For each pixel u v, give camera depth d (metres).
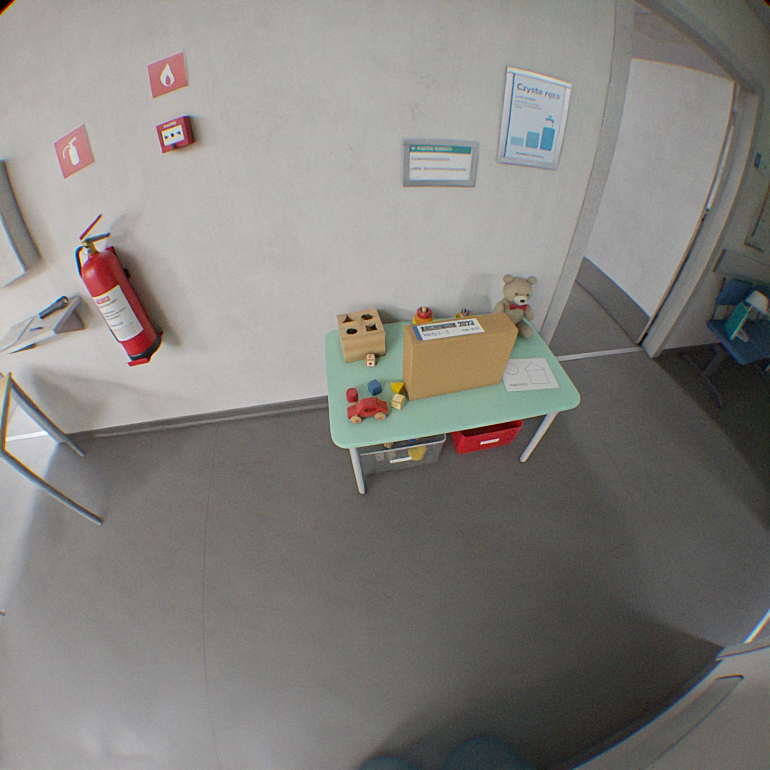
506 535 1.199
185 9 0.316
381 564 1.142
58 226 0.650
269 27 0.448
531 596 1.026
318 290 1.146
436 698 0.801
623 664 0.774
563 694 0.749
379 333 1.080
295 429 1.555
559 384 1.068
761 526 0.983
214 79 0.527
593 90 0.641
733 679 0.378
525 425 1.552
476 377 1.012
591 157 0.844
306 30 0.480
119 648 0.788
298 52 0.529
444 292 1.252
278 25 0.450
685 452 1.382
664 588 0.944
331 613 1.014
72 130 0.444
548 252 1.162
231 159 0.725
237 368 1.355
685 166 1.112
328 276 1.110
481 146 0.817
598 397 1.662
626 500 1.247
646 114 1.189
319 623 0.987
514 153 0.834
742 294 1.332
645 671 0.724
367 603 1.042
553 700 0.741
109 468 1.363
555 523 1.215
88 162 0.552
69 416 1.320
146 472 1.366
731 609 0.760
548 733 0.650
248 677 0.825
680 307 1.543
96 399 1.286
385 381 1.083
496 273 1.215
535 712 0.721
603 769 0.384
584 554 1.111
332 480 1.379
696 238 1.383
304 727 0.716
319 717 0.748
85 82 0.348
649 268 1.697
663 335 1.738
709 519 1.104
